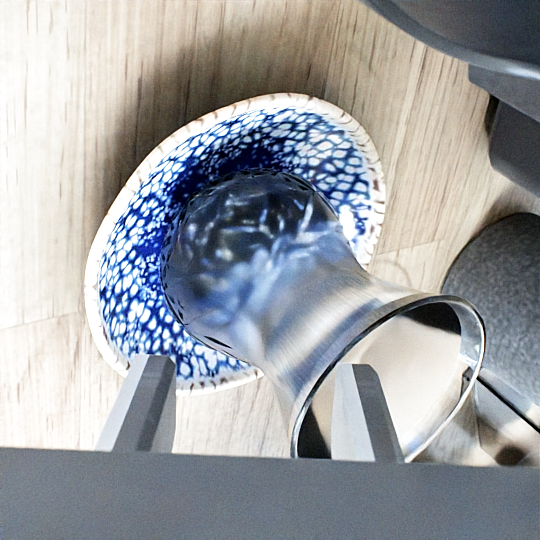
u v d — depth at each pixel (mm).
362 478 113
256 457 117
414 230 337
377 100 286
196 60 238
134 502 106
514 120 304
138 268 257
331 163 271
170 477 111
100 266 232
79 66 219
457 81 304
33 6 204
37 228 238
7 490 107
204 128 222
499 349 347
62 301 257
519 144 305
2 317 248
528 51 134
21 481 109
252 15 240
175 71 236
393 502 109
